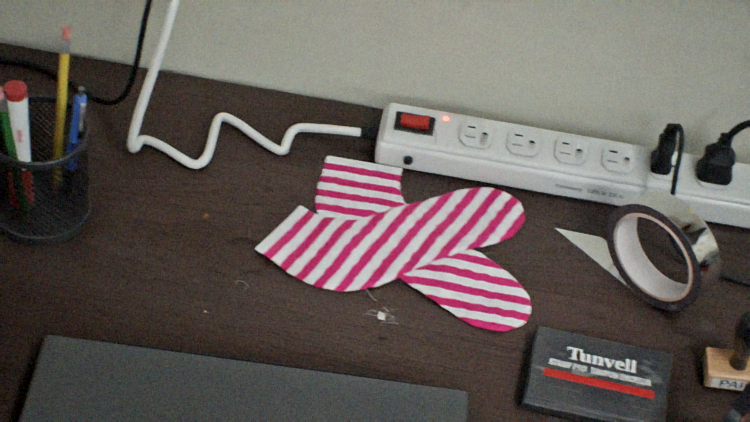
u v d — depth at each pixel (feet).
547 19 4.902
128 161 4.930
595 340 4.571
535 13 4.893
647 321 4.714
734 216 4.955
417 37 5.021
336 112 5.158
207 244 4.743
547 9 4.876
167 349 4.383
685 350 4.656
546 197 5.002
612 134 5.185
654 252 4.895
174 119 5.067
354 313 4.627
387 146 4.958
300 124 5.065
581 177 4.943
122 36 5.185
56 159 4.462
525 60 5.024
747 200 4.923
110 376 4.299
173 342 4.497
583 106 5.121
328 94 5.235
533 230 4.906
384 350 4.550
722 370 4.536
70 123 5.012
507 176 4.971
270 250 4.724
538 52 4.995
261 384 4.330
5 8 5.172
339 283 4.680
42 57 5.192
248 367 4.362
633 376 4.499
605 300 4.751
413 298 4.685
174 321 4.545
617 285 4.794
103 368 4.314
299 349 4.524
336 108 5.170
